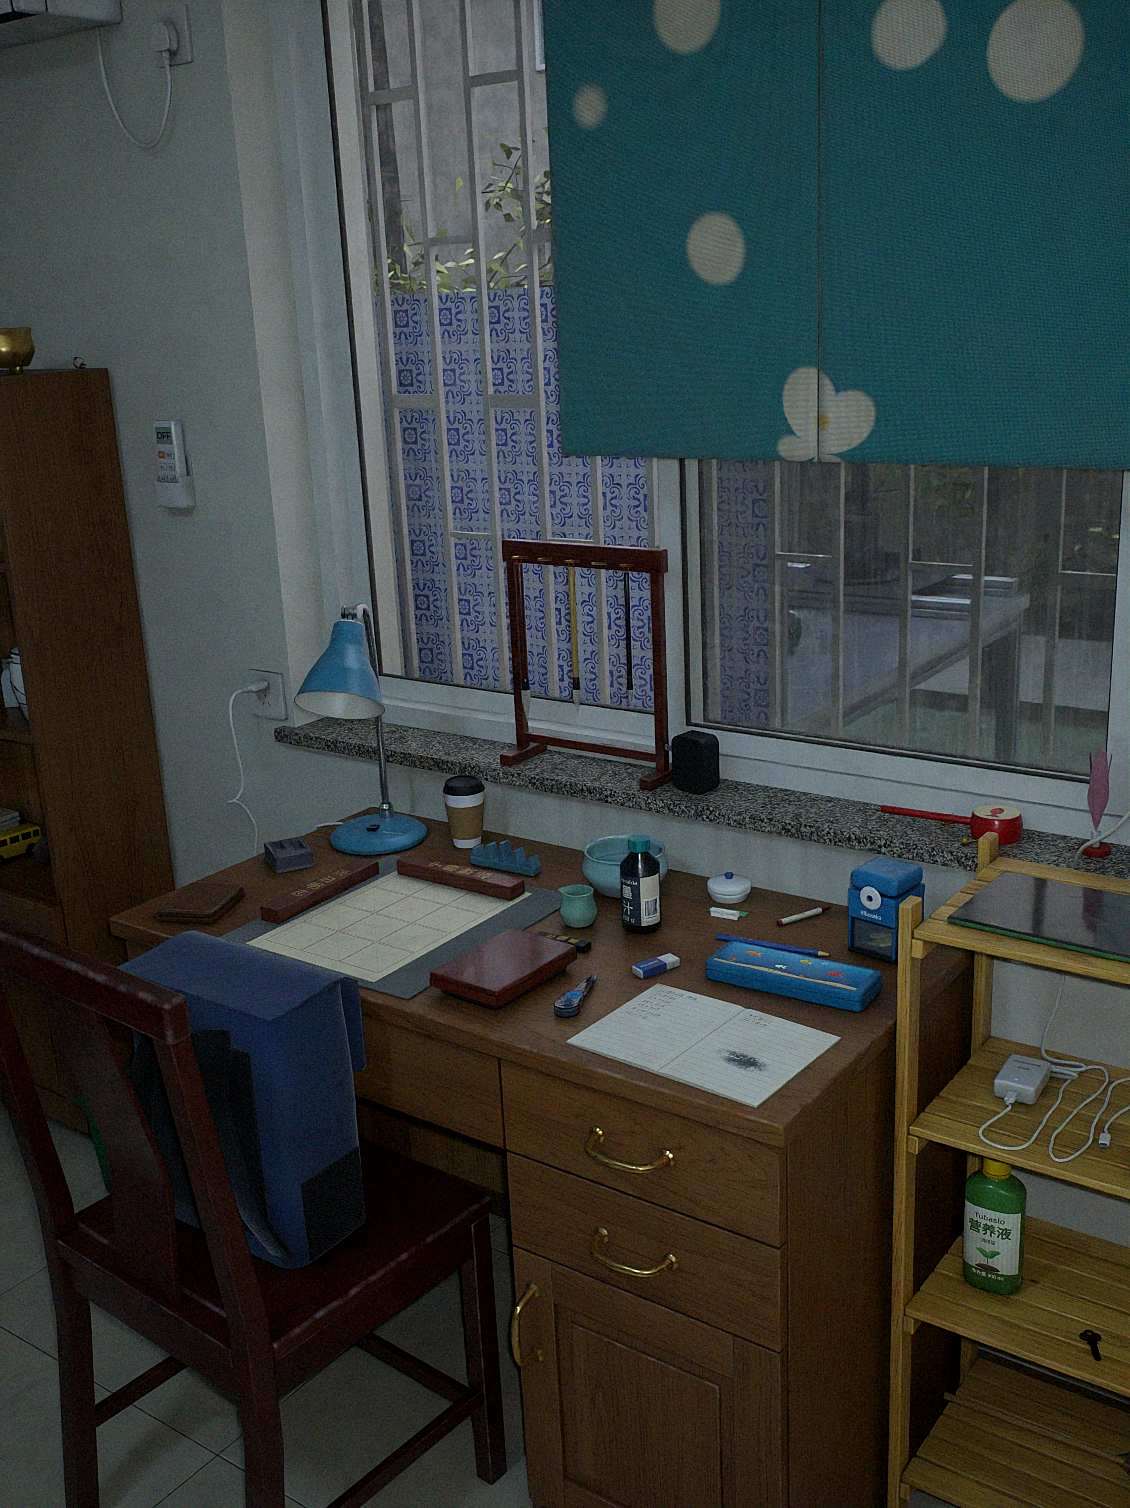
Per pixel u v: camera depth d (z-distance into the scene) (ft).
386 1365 7.711
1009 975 6.585
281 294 8.367
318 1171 6.039
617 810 7.633
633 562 7.322
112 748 9.374
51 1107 9.822
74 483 8.894
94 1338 8.022
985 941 5.552
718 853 7.333
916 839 6.648
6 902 9.484
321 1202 6.060
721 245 6.263
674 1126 5.485
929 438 5.956
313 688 7.292
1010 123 5.469
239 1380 5.655
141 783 9.594
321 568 8.890
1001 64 5.434
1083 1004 6.416
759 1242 5.401
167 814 9.858
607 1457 6.191
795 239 6.066
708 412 6.506
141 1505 6.880
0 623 10.282
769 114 5.993
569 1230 5.955
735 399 6.410
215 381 8.532
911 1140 5.925
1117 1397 6.820
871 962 6.332
